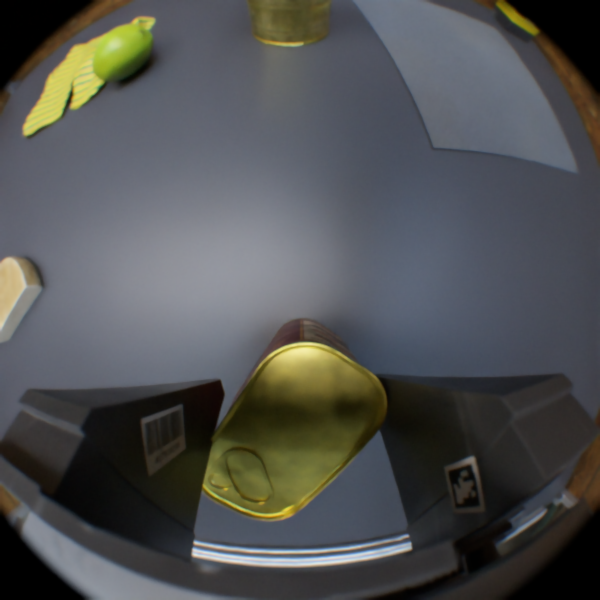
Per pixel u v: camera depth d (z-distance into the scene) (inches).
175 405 2.67
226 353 6.96
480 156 6.45
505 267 6.75
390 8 5.66
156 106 6.32
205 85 6.28
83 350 6.99
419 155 6.50
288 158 6.54
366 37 6.04
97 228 6.66
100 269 6.77
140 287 6.82
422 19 5.68
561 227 6.59
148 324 6.91
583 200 6.43
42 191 6.48
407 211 6.65
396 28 5.84
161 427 2.23
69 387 7.12
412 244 6.72
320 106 6.39
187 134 6.45
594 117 4.47
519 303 6.85
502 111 6.12
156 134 6.43
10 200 6.44
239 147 6.51
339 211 6.66
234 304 6.86
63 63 5.19
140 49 4.70
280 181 6.60
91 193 6.56
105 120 6.30
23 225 6.58
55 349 7.00
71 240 6.68
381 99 6.34
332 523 7.52
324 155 6.53
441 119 6.26
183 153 6.50
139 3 5.33
